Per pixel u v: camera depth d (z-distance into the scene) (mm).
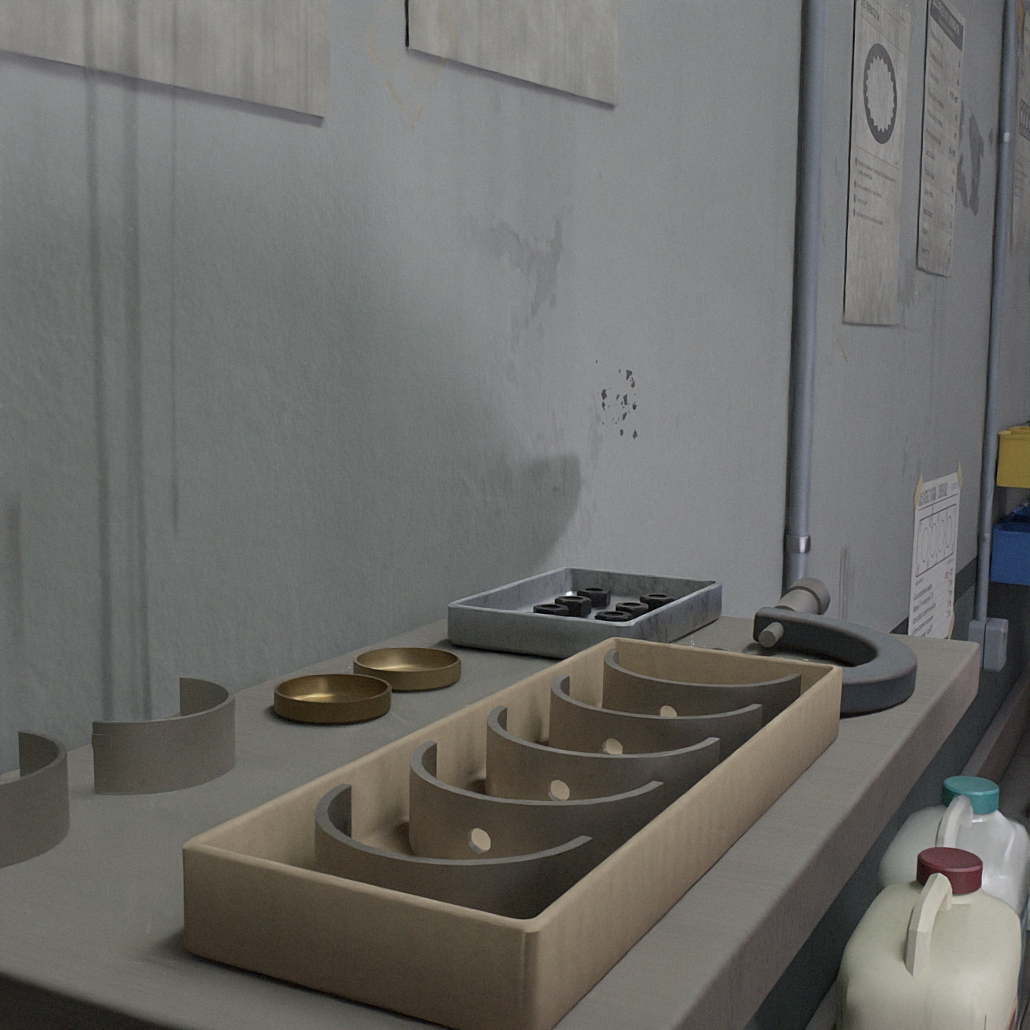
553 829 287
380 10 521
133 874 305
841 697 436
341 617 526
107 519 411
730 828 322
